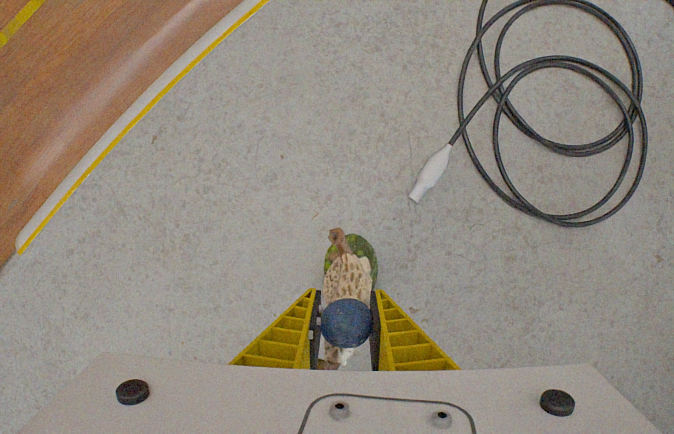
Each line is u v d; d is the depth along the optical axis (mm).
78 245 268
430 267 253
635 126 242
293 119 256
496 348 251
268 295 260
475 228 251
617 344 245
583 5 239
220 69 259
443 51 250
